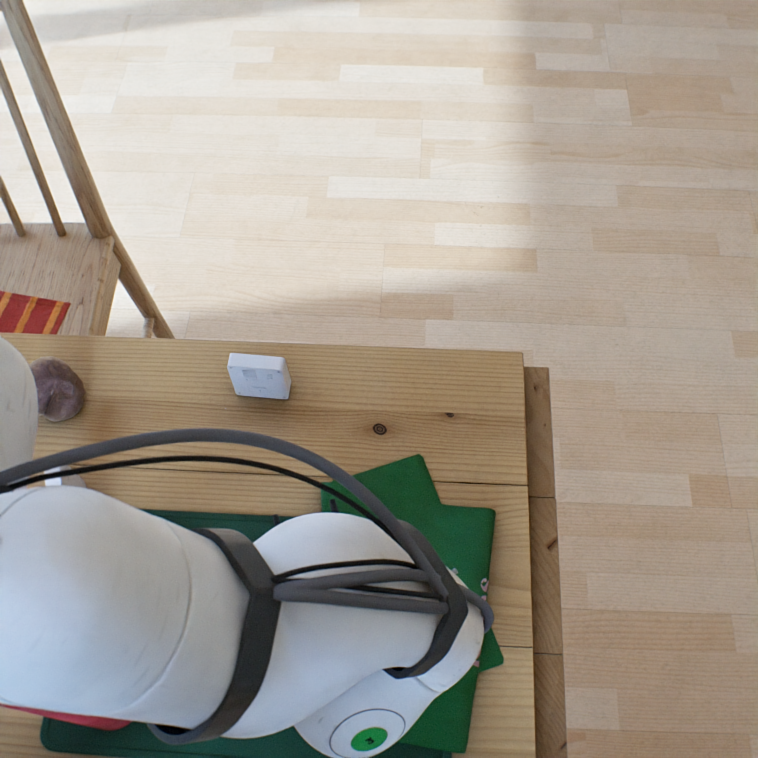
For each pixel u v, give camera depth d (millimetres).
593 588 1345
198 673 293
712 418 1497
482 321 1611
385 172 1812
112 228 1157
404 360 703
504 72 1971
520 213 1748
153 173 1824
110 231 1154
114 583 256
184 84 1969
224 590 307
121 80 1982
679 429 1487
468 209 1755
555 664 600
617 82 1949
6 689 246
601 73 1966
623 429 1489
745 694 1255
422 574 362
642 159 1822
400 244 1710
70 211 1772
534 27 2055
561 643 607
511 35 2040
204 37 2056
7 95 971
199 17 2097
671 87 1939
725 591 1337
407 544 360
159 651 274
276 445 333
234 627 306
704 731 1229
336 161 1831
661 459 1458
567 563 1367
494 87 1945
